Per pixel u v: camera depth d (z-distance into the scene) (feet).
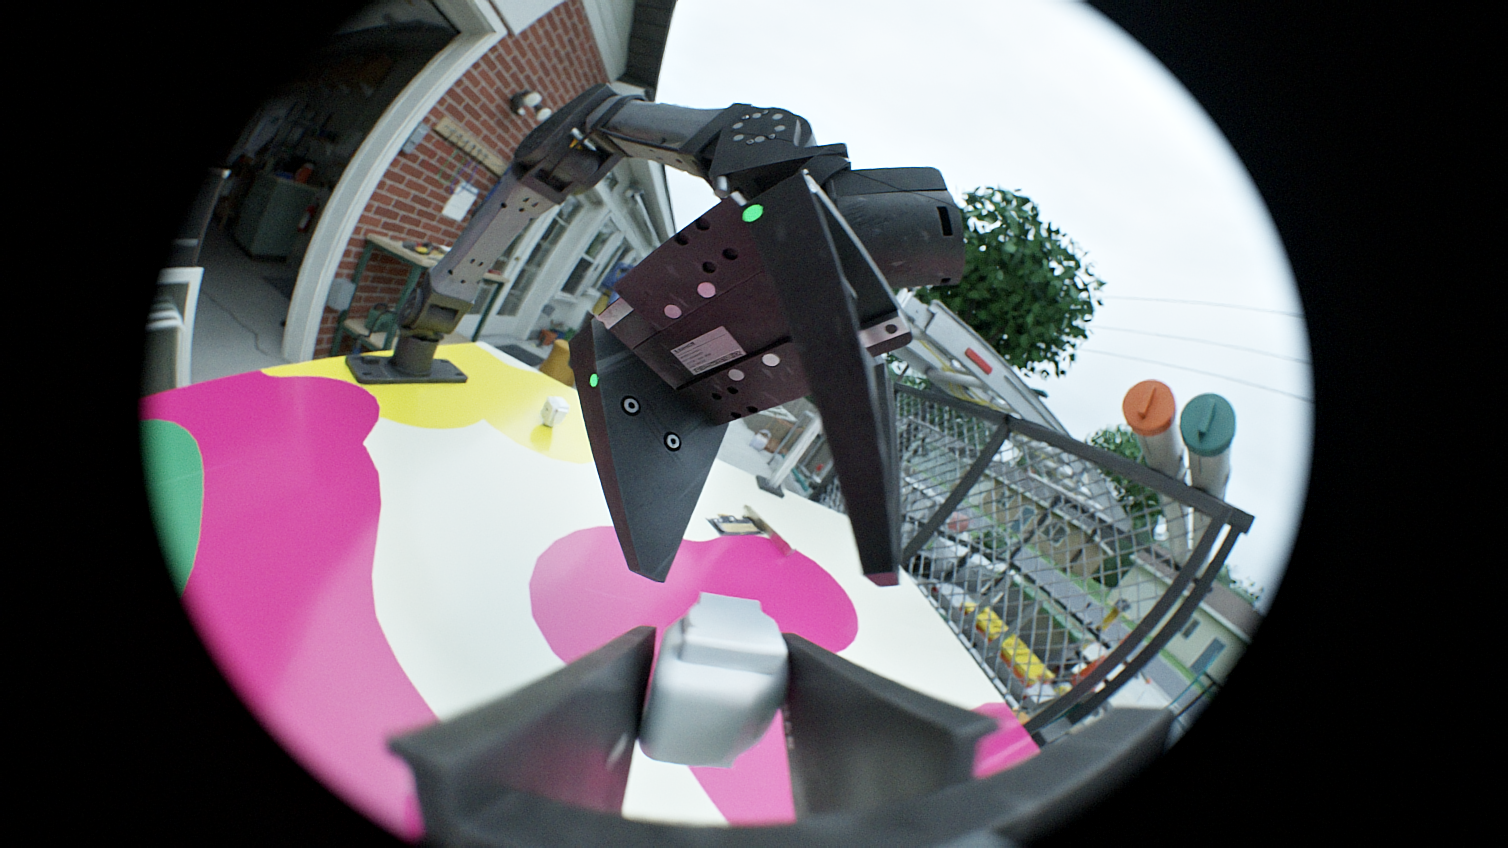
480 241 0.977
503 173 5.452
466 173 4.562
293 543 0.347
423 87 2.232
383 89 3.849
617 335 0.471
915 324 2.585
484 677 0.426
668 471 0.396
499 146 4.739
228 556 0.180
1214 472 0.791
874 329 0.352
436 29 1.786
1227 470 0.740
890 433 0.255
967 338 2.604
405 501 0.698
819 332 0.213
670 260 0.317
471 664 0.436
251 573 0.211
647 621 0.821
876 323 0.350
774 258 0.233
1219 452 0.687
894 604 1.547
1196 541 1.390
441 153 3.619
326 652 0.237
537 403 1.795
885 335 0.353
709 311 0.363
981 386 3.065
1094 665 2.526
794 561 1.576
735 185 0.576
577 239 11.667
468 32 1.913
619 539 0.342
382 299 4.647
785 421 17.707
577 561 0.912
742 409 0.451
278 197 3.269
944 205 0.407
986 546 14.951
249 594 0.178
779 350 0.368
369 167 2.543
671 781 0.370
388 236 3.875
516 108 4.002
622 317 0.425
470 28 1.832
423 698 0.303
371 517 0.575
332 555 0.411
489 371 1.807
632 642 0.168
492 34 2.098
